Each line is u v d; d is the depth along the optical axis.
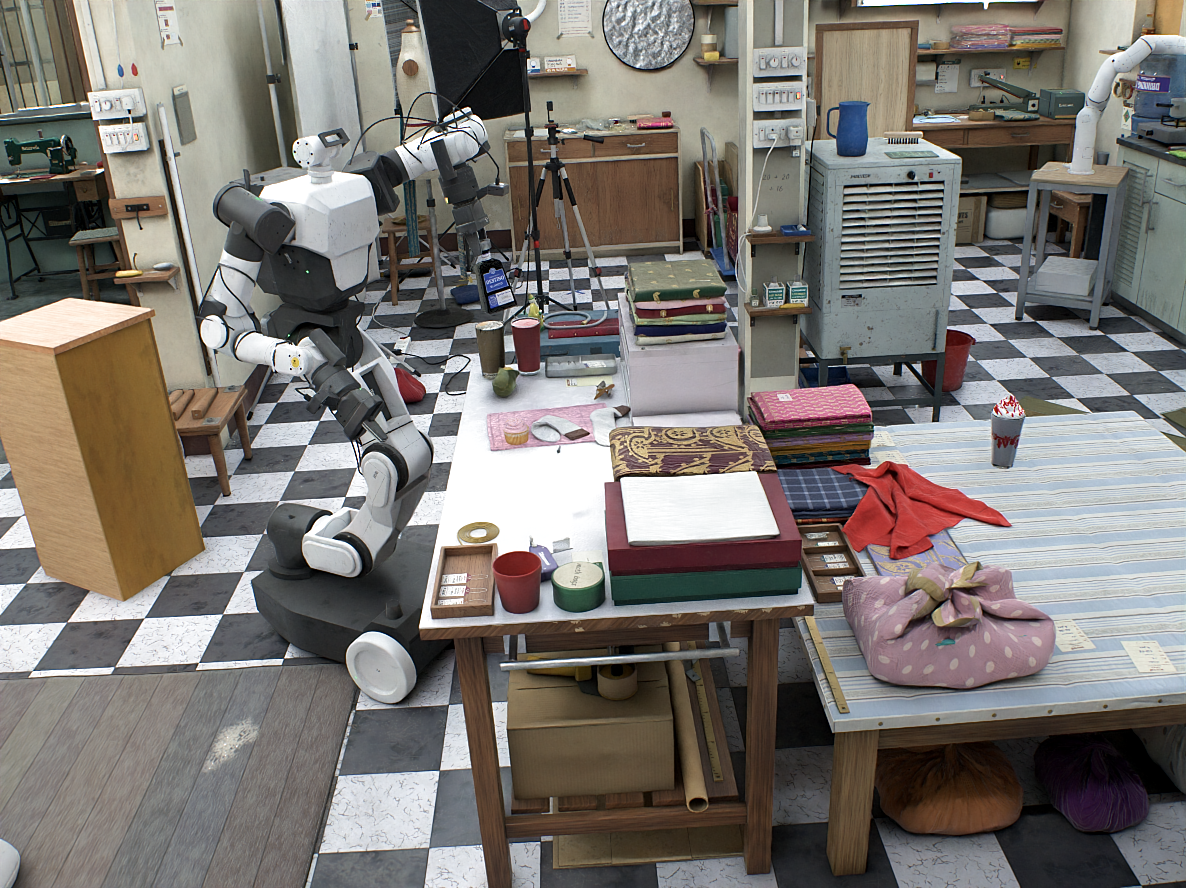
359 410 2.285
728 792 2.146
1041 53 6.580
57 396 3.010
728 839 2.269
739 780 2.447
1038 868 2.152
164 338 4.082
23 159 6.786
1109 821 2.191
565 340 4.053
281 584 3.025
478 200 2.563
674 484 2.009
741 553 1.821
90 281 6.358
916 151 3.902
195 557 3.531
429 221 6.008
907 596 2.030
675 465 2.079
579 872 2.221
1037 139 6.332
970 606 2.011
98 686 2.887
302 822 2.384
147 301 4.016
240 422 4.151
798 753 2.519
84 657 3.025
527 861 2.256
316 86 5.136
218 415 3.867
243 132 4.849
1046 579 2.333
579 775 2.136
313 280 2.521
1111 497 2.652
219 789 2.493
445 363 5.139
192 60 4.205
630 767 2.132
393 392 2.751
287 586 3.013
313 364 2.316
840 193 3.811
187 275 4.023
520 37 4.412
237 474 4.111
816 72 4.386
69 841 2.352
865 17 6.599
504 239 7.137
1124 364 4.682
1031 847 2.205
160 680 2.901
